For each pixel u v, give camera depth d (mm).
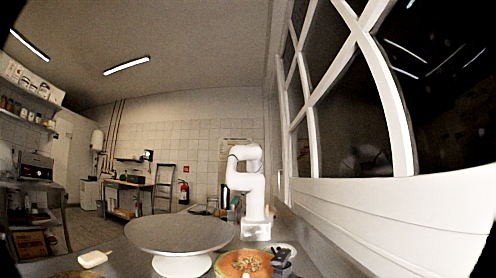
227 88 2893
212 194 2484
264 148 2601
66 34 756
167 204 2479
